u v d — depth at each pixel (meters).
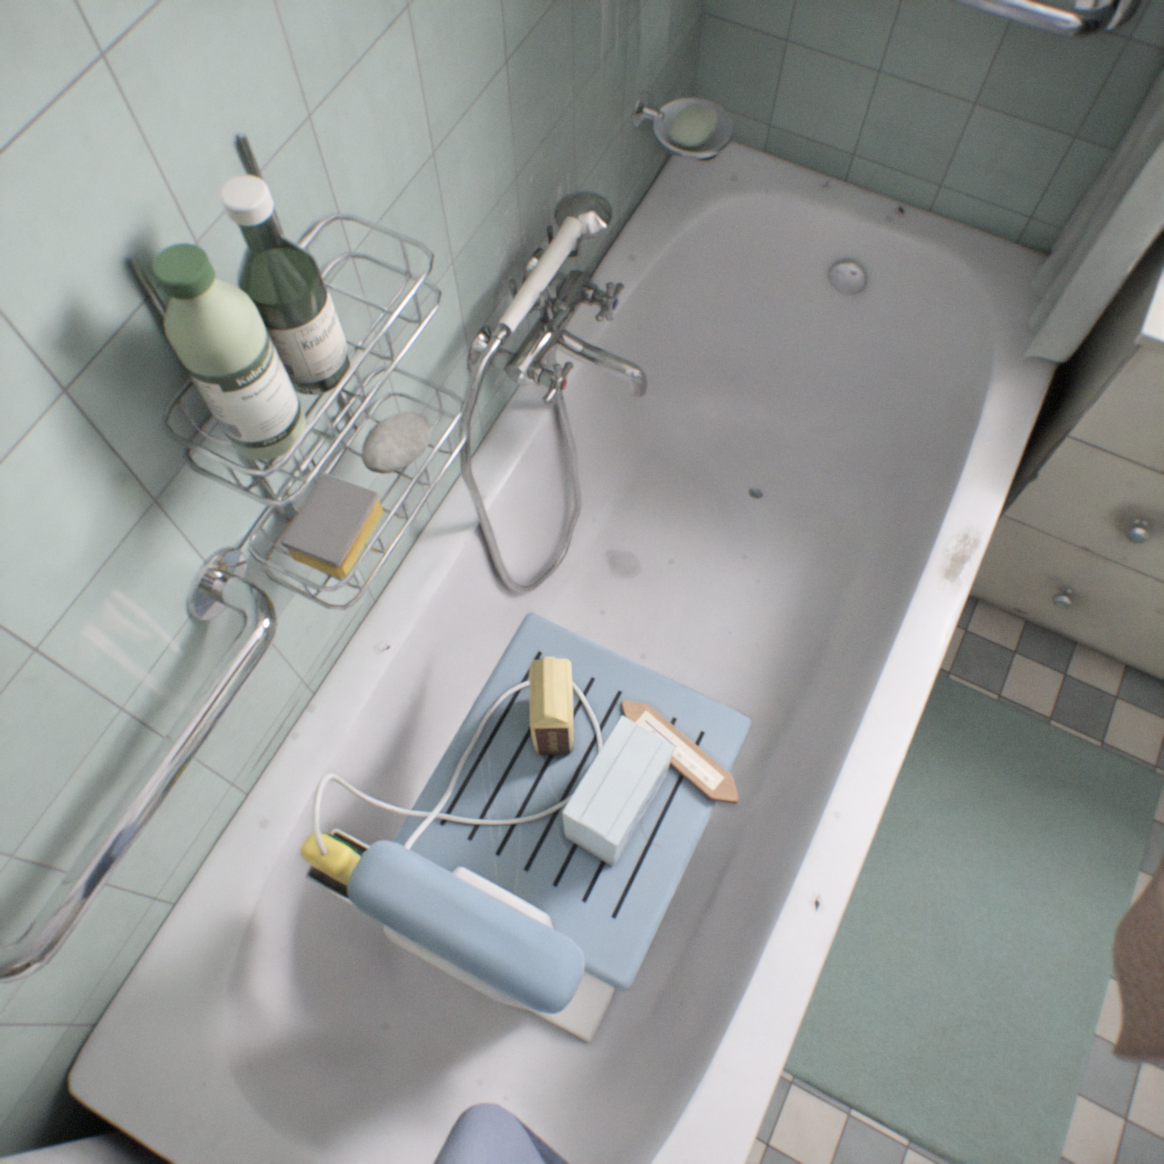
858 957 1.626
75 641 0.778
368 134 0.842
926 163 1.520
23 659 0.732
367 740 1.299
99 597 0.782
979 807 1.728
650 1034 1.436
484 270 1.174
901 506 1.710
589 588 1.774
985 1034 1.577
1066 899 1.663
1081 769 1.755
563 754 1.222
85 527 0.732
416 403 1.161
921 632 1.282
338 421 0.990
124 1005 1.100
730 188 1.607
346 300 0.924
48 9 0.529
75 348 0.648
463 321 1.182
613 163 1.416
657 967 1.505
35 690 0.760
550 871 1.163
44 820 0.844
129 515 0.772
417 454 1.008
